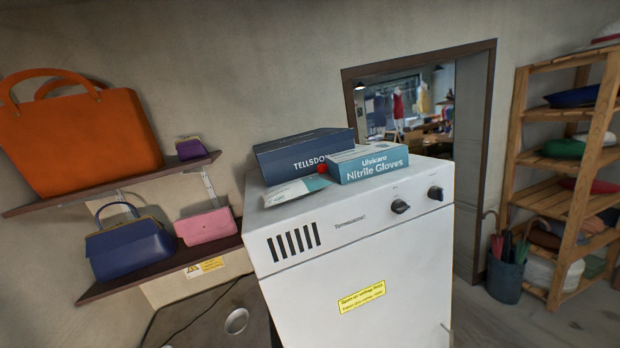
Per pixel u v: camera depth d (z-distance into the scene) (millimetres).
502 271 1543
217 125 911
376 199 481
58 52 711
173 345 835
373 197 477
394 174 529
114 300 849
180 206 959
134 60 773
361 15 958
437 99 6896
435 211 548
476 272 1772
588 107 1135
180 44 799
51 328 616
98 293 699
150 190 905
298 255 462
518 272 1490
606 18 1411
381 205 490
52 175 621
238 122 932
